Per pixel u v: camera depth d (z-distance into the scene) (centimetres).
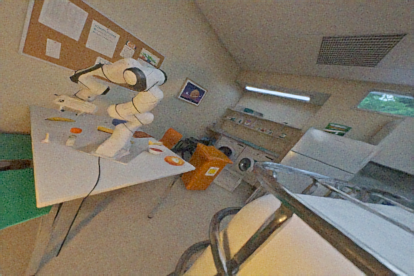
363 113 179.7
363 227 24.0
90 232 90.9
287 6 120.1
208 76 234.1
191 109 254.4
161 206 133.9
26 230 80.4
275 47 179.9
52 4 93.5
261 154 258.2
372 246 19.6
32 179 73.1
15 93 105.9
